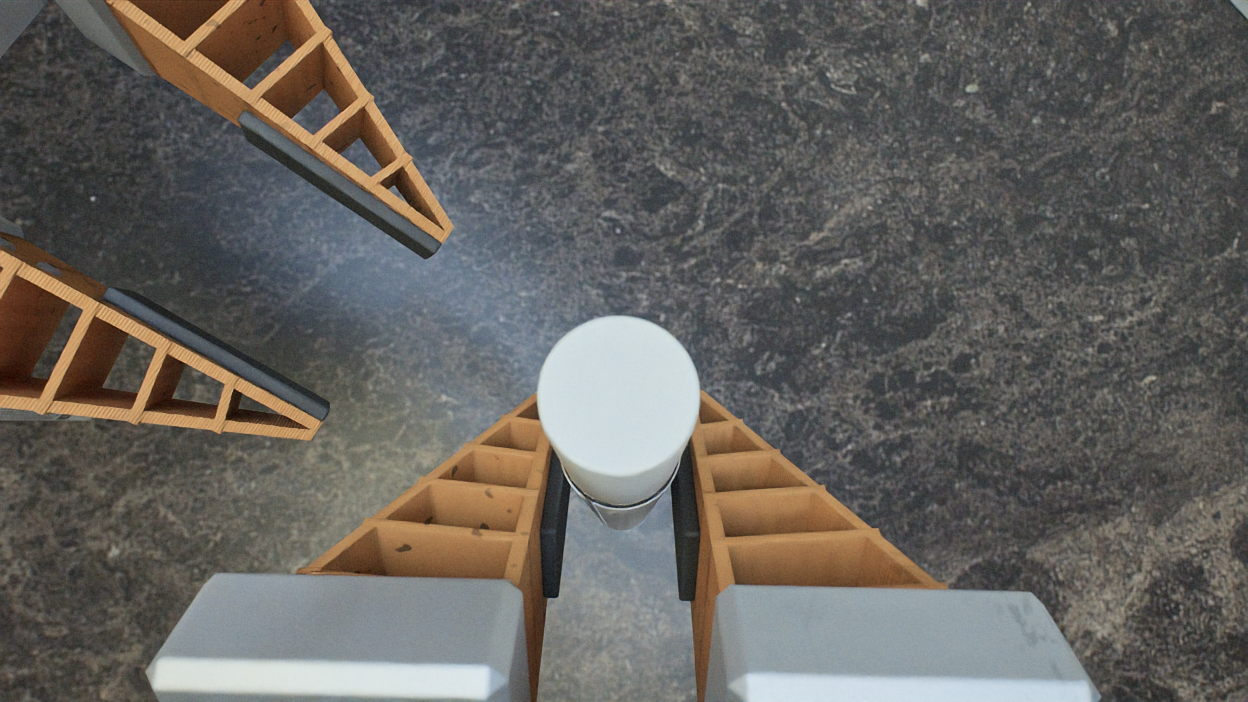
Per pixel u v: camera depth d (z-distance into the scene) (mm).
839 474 494
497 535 77
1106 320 532
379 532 79
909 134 528
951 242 523
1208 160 558
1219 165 559
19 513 427
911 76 533
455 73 489
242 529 442
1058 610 504
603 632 463
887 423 502
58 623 423
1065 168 541
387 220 107
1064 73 550
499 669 57
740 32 519
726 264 499
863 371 504
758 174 509
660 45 510
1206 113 563
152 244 452
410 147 480
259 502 445
